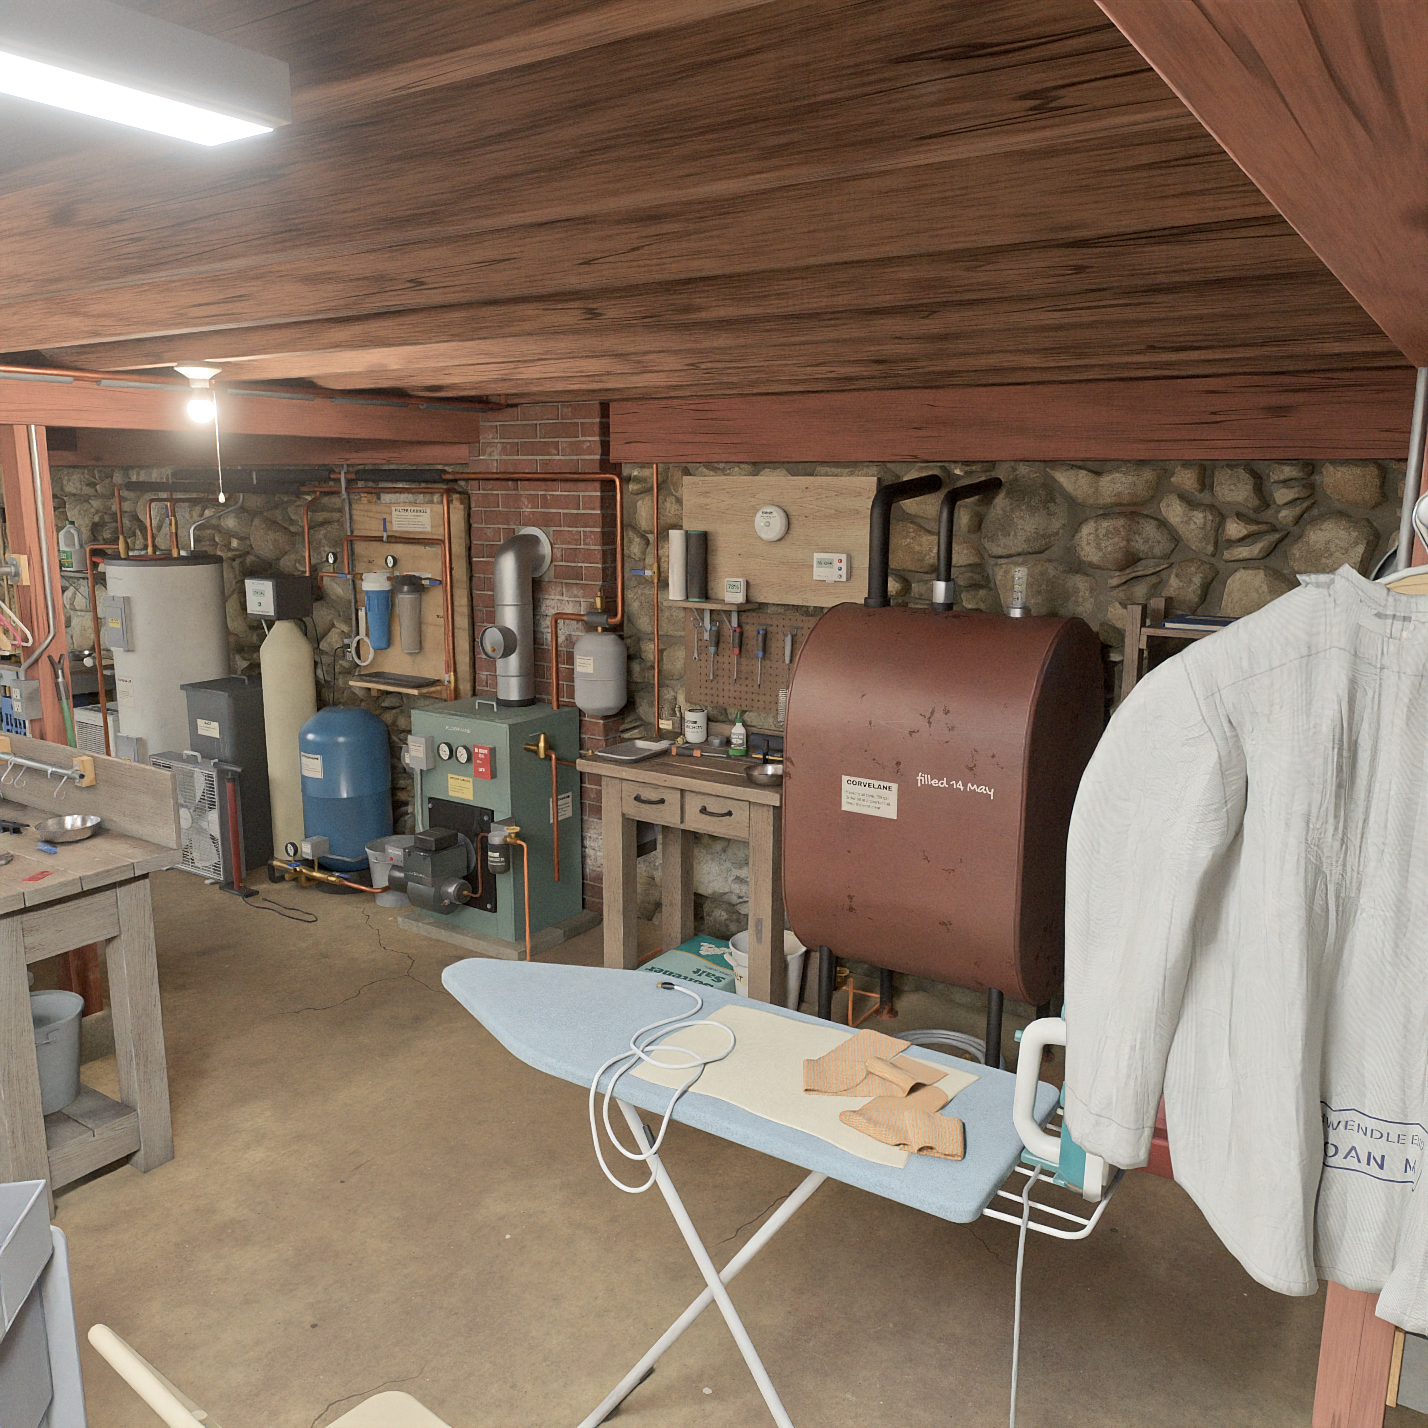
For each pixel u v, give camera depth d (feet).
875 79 3.530
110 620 17.996
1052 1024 5.205
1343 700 3.905
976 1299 8.622
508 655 15.172
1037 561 12.138
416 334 8.399
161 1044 10.120
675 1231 9.386
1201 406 10.958
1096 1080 4.665
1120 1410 7.597
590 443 14.738
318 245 4.974
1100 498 11.623
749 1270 8.926
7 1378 5.972
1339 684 3.904
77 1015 10.012
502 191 4.382
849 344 9.440
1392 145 1.714
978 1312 8.487
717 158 3.865
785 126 3.714
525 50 2.686
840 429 13.026
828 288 6.592
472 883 14.988
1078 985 4.731
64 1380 6.584
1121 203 4.443
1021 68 3.294
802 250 5.196
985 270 6.092
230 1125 10.890
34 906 9.112
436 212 4.578
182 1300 8.569
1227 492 10.989
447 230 4.631
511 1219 9.527
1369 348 8.615
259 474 18.089
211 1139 10.658
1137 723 4.359
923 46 3.435
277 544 18.936
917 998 13.643
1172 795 4.233
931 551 12.731
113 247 5.777
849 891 11.102
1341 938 4.099
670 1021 6.584
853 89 3.573
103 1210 9.617
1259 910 4.128
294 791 17.516
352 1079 11.736
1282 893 4.022
